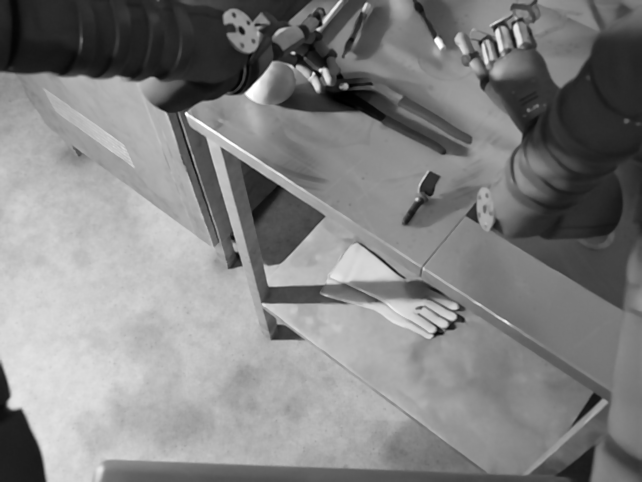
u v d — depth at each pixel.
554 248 1.003
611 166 0.555
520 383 1.445
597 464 0.392
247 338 1.766
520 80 0.776
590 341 0.815
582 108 0.512
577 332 0.822
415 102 0.989
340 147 0.977
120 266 1.891
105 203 1.997
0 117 2.182
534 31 1.067
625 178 1.056
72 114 1.702
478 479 0.613
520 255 0.877
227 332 1.777
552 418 1.405
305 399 1.679
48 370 1.752
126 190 2.016
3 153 2.109
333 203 0.931
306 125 1.000
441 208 0.918
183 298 1.832
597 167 0.554
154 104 0.744
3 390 0.425
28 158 2.095
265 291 1.543
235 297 1.826
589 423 0.912
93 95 1.490
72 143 1.908
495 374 1.457
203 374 1.725
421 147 0.969
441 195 0.928
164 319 1.805
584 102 0.505
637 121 0.487
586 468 1.565
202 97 0.737
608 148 0.527
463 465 1.583
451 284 0.862
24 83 1.789
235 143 0.990
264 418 1.662
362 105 1.000
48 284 1.875
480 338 1.498
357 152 0.971
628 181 1.053
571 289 0.850
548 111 0.583
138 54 0.593
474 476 0.617
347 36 1.083
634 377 0.371
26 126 2.158
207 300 1.826
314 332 1.526
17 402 1.715
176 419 1.672
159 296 1.839
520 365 1.464
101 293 1.853
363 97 1.020
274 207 1.959
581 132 0.526
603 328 0.823
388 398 1.444
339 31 1.090
